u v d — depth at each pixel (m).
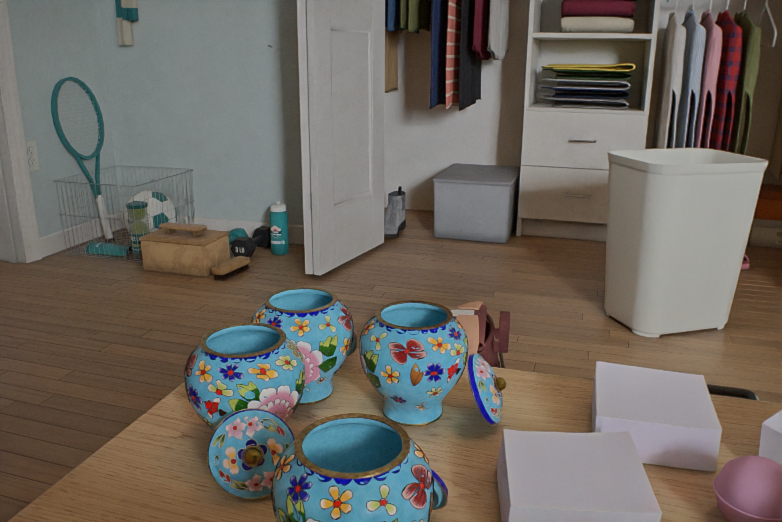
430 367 0.512
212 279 2.332
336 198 2.376
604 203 2.752
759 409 0.575
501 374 0.642
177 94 2.751
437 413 0.558
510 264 2.520
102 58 2.796
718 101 2.470
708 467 0.485
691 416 0.496
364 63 2.418
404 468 0.350
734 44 2.323
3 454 1.286
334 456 0.413
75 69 2.652
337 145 2.331
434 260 2.565
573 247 2.752
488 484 0.475
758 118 2.832
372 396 0.599
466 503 0.454
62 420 1.414
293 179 2.708
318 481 0.338
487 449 0.518
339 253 2.430
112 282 2.294
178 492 0.463
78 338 1.833
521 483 0.418
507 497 0.417
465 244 2.786
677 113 2.600
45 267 2.453
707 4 2.764
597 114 2.660
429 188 3.361
